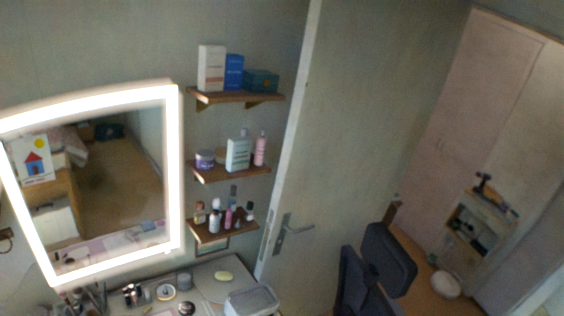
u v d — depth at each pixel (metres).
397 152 1.121
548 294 0.798
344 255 1.301
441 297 2.379
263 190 1.214
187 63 0.701
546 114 1.177
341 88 0.735
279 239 1.172
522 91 1.263
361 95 0.786
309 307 1.944
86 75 0.624
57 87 0.615
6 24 0.442
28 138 0.650
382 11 0.556
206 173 0.907
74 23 0.509
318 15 0.527
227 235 1.118
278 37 0.715
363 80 0.739
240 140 0.844
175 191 1.000
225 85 0.726
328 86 0.712
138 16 0.554
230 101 0.707
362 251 1.128
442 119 2.003
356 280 1.290
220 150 0.931
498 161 1.701
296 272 1.473
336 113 0.806
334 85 0.717
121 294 1.260
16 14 0.435
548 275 0.809
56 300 1.177
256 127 0.960
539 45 0.960
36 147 0.679
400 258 0.905
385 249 0.962
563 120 1.079
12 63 0.517
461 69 1.613
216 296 1.272
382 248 0.979
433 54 0.743
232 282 1.322
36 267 1.013
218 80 0.703
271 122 0.964
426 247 2.709
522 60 1.136
